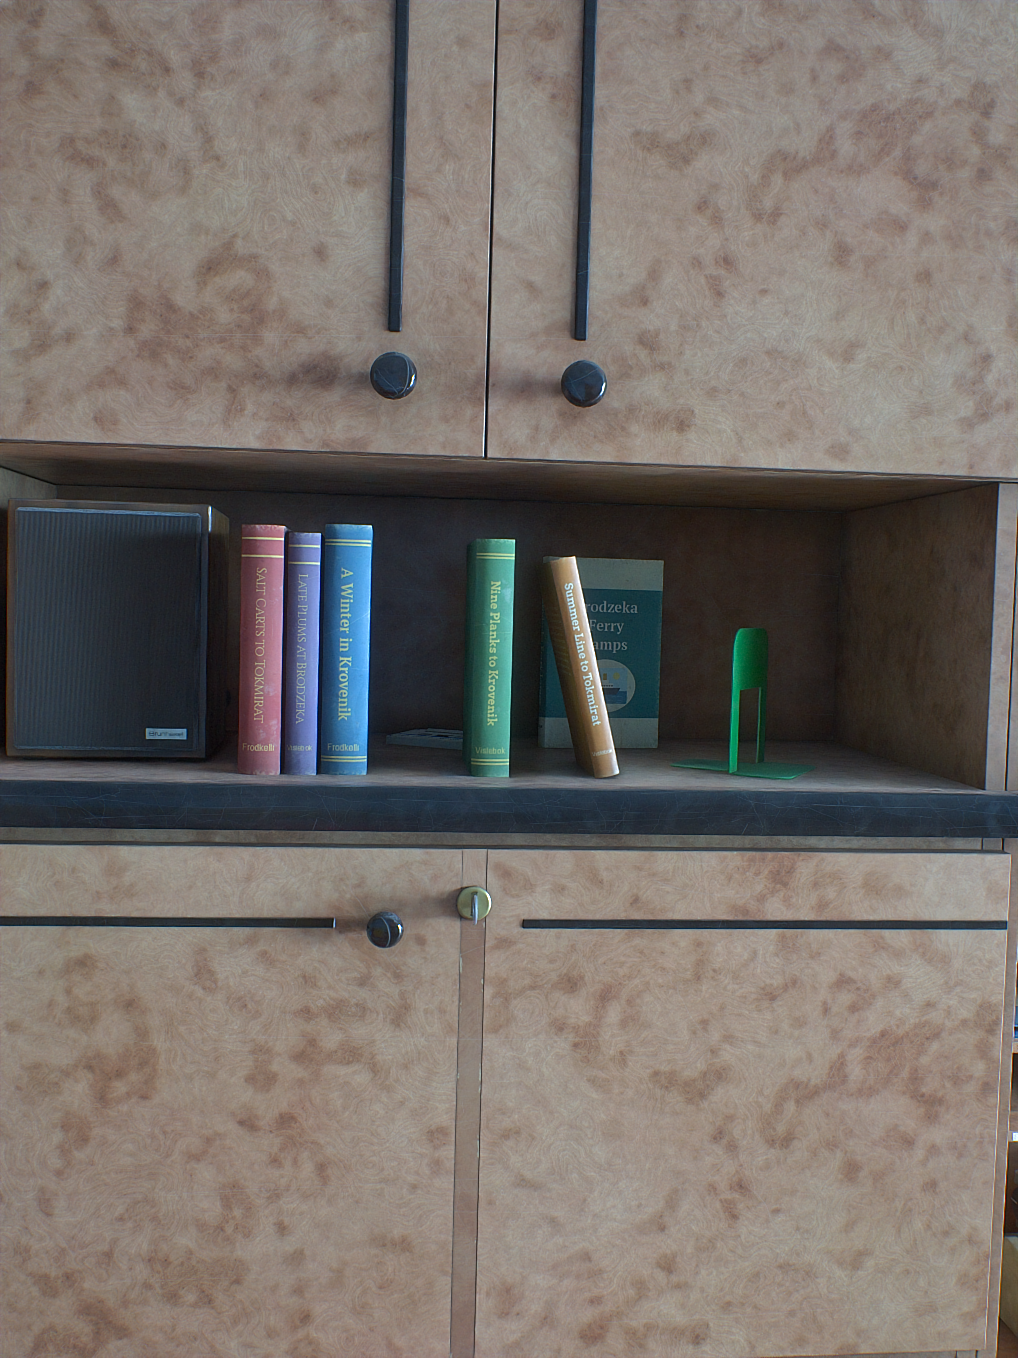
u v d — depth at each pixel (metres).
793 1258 1.069
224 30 0.974
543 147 1.001
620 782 1.071
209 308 0.984
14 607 1.094
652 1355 1.062
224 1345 1.028
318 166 0.986
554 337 1.009
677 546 1.432
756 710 1.451
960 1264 1.083
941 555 1.180
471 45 0.991
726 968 1.050
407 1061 1.029
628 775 1.117
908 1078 1.069
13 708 1.098
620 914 1.039
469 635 1.143
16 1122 1.003
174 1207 1.018
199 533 1.105
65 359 0.976
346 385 0.996
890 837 1.077
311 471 1.152
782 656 1.450
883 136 1.025
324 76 0.982
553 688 1.310
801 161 1.020
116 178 0.972
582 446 1.016
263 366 0.990
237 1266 1.026
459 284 1.000
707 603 1.439
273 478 1.230
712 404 1.024
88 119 0.968
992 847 1.086
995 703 1.080
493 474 1.134
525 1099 1.040
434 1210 1.038
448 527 1.408
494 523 1.412
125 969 1.005
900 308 1.034
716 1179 1.059
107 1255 1.015
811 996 1.058
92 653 1.096
